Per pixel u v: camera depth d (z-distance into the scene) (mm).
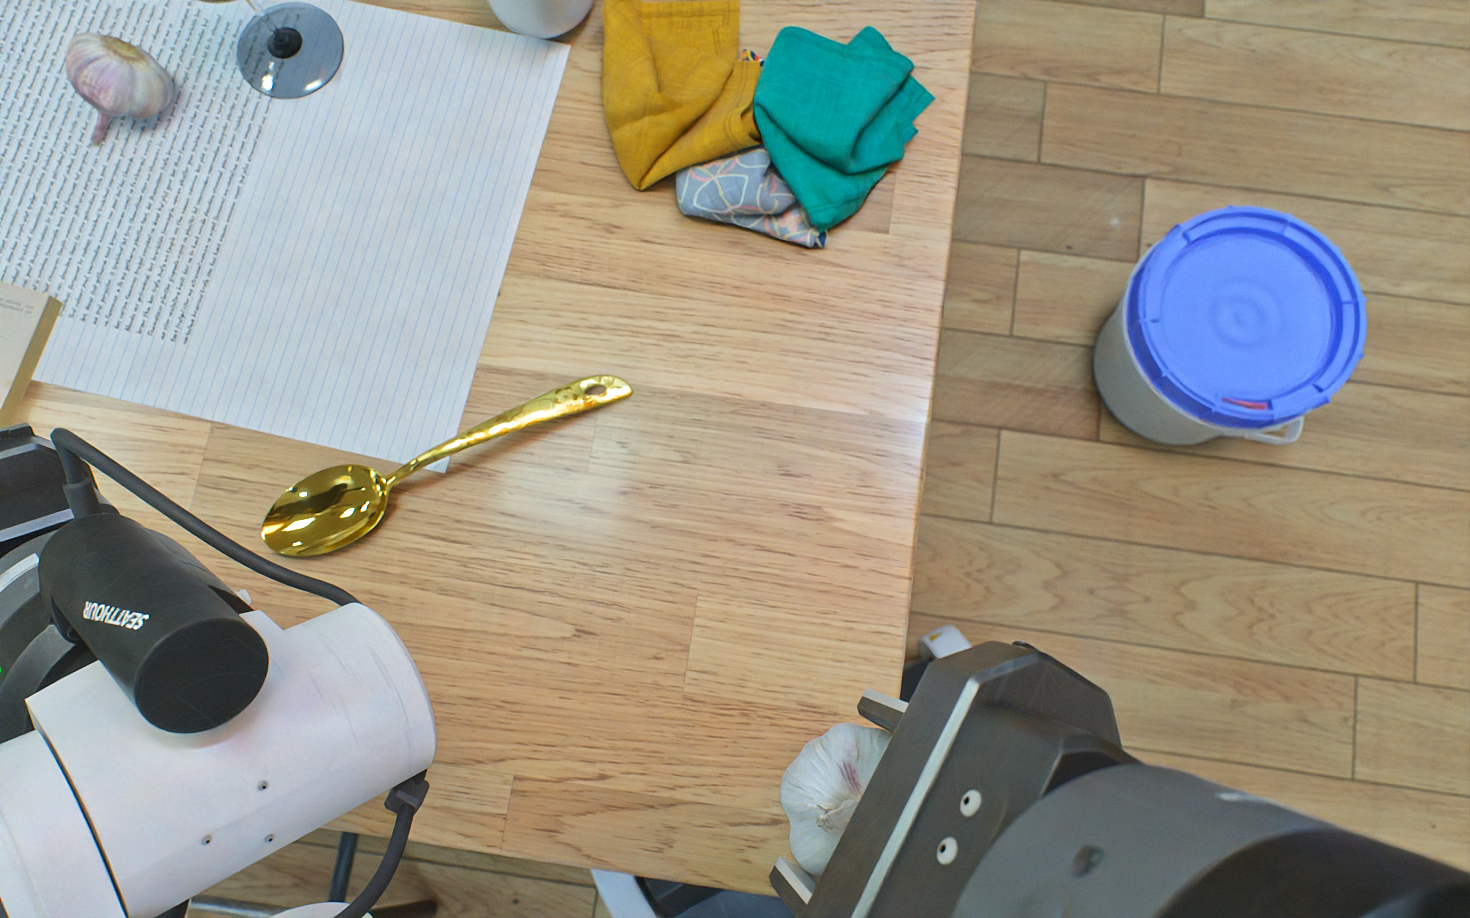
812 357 614
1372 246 1626
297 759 301
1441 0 1707
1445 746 1479
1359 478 1555
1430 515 1543
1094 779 192
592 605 587
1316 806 1465
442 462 604
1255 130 1667
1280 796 1468
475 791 568
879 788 260
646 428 606
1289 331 1351
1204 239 1377
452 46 656
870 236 628
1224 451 1565
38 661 316
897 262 625
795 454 602
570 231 631
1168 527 1544
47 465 410
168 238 633
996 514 1551
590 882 1457
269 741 297
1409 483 1554
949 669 263
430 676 580
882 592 586
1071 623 1518
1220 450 1566
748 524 595
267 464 605
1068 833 178
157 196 638
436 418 609
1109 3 1714
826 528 594
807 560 590
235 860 296
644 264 626
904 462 601
